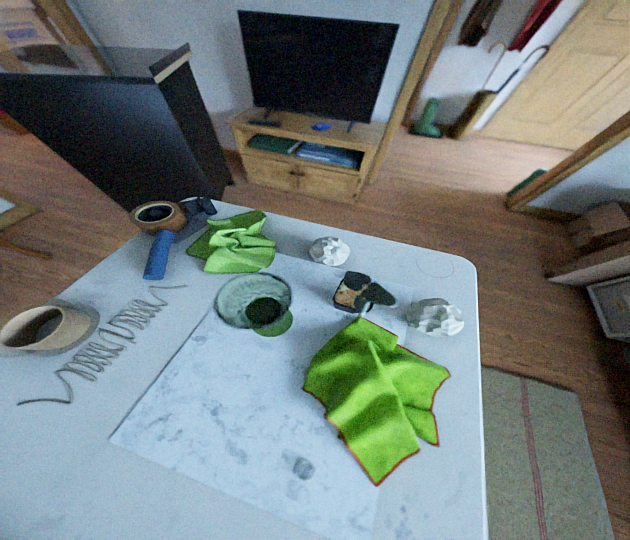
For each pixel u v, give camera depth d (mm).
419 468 277
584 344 1069
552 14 1587
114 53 923
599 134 1194
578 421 869
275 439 288
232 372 334
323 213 1591
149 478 262
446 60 2011
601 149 1175
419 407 313
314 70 1080
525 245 1468
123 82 754
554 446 821
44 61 811
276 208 1605
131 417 296
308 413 306
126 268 443
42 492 252
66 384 316
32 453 272
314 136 1210
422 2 911
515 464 786
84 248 1315
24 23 1874
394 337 369
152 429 289
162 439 284
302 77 1122
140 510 247
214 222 510
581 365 1008
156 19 1234
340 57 1005
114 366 334
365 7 969
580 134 2215
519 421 865
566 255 1426
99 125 919
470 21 1691
